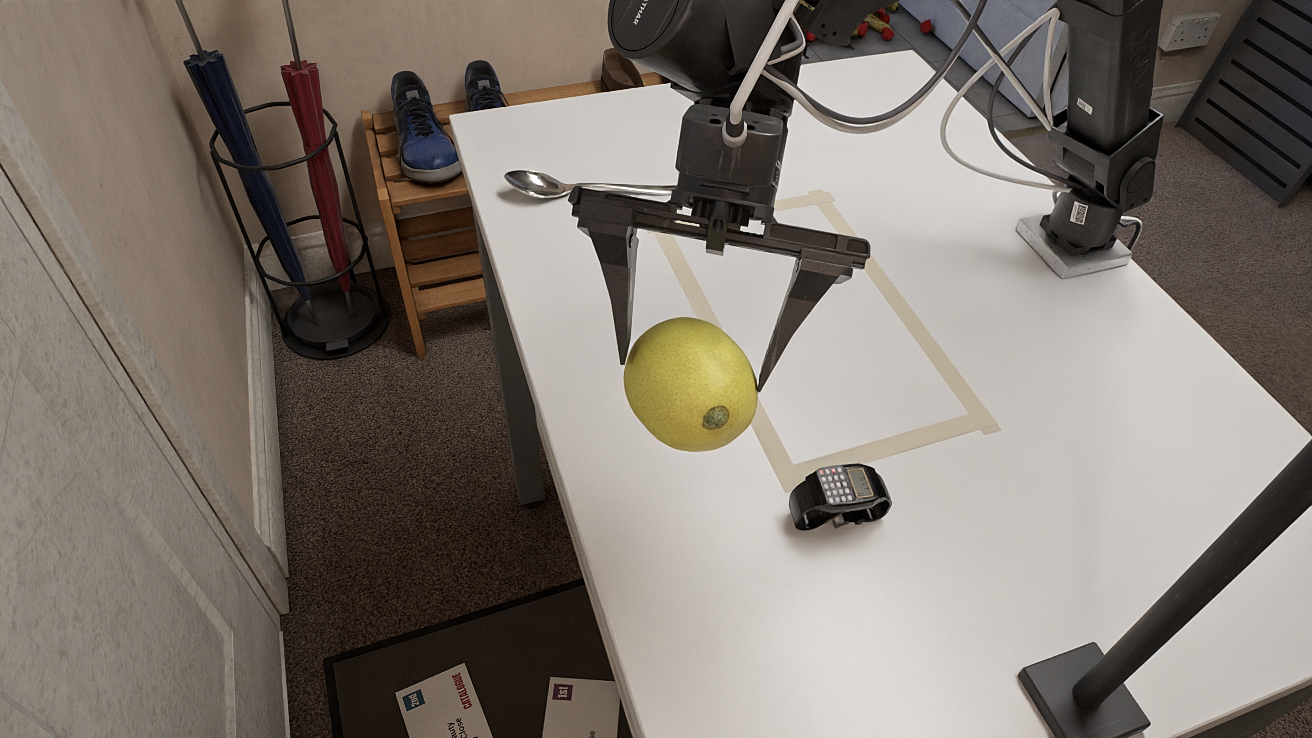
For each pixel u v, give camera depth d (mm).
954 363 762
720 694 557
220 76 1409
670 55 427
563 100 1031
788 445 695
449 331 1829
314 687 1310
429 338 1813
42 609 654
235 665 1093
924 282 834
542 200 898
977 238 883
